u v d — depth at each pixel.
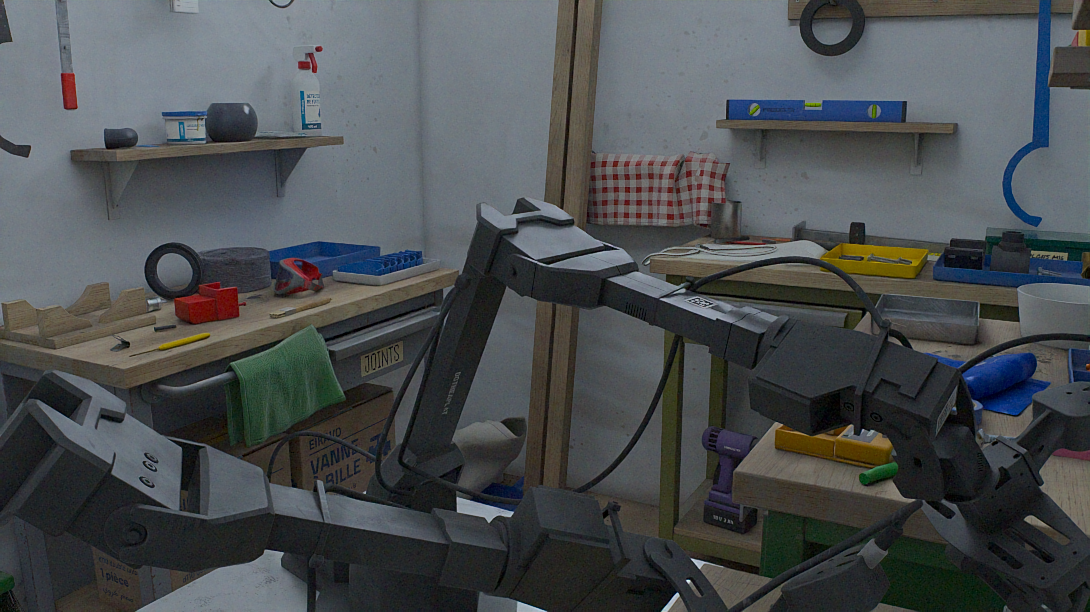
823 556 0.498
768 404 0.596
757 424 2.637
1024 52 2.132
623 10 2.579
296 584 0.978
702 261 2.112
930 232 2.313
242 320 1.818
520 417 2.758
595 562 0.523
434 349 0.764
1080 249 1.987
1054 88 2.117
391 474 0.853
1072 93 2.101
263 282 2.112
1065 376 1.233
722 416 2.590
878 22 2.272
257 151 2.364
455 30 2.847
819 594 0.488
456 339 0.798
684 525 2.313
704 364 2.677
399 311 2.193
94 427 0.429
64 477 0.398
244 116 2.136
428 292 2.239
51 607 1.863
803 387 0.573
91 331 1.666
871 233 2.383
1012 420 1.066
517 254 0.698
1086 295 1.454
